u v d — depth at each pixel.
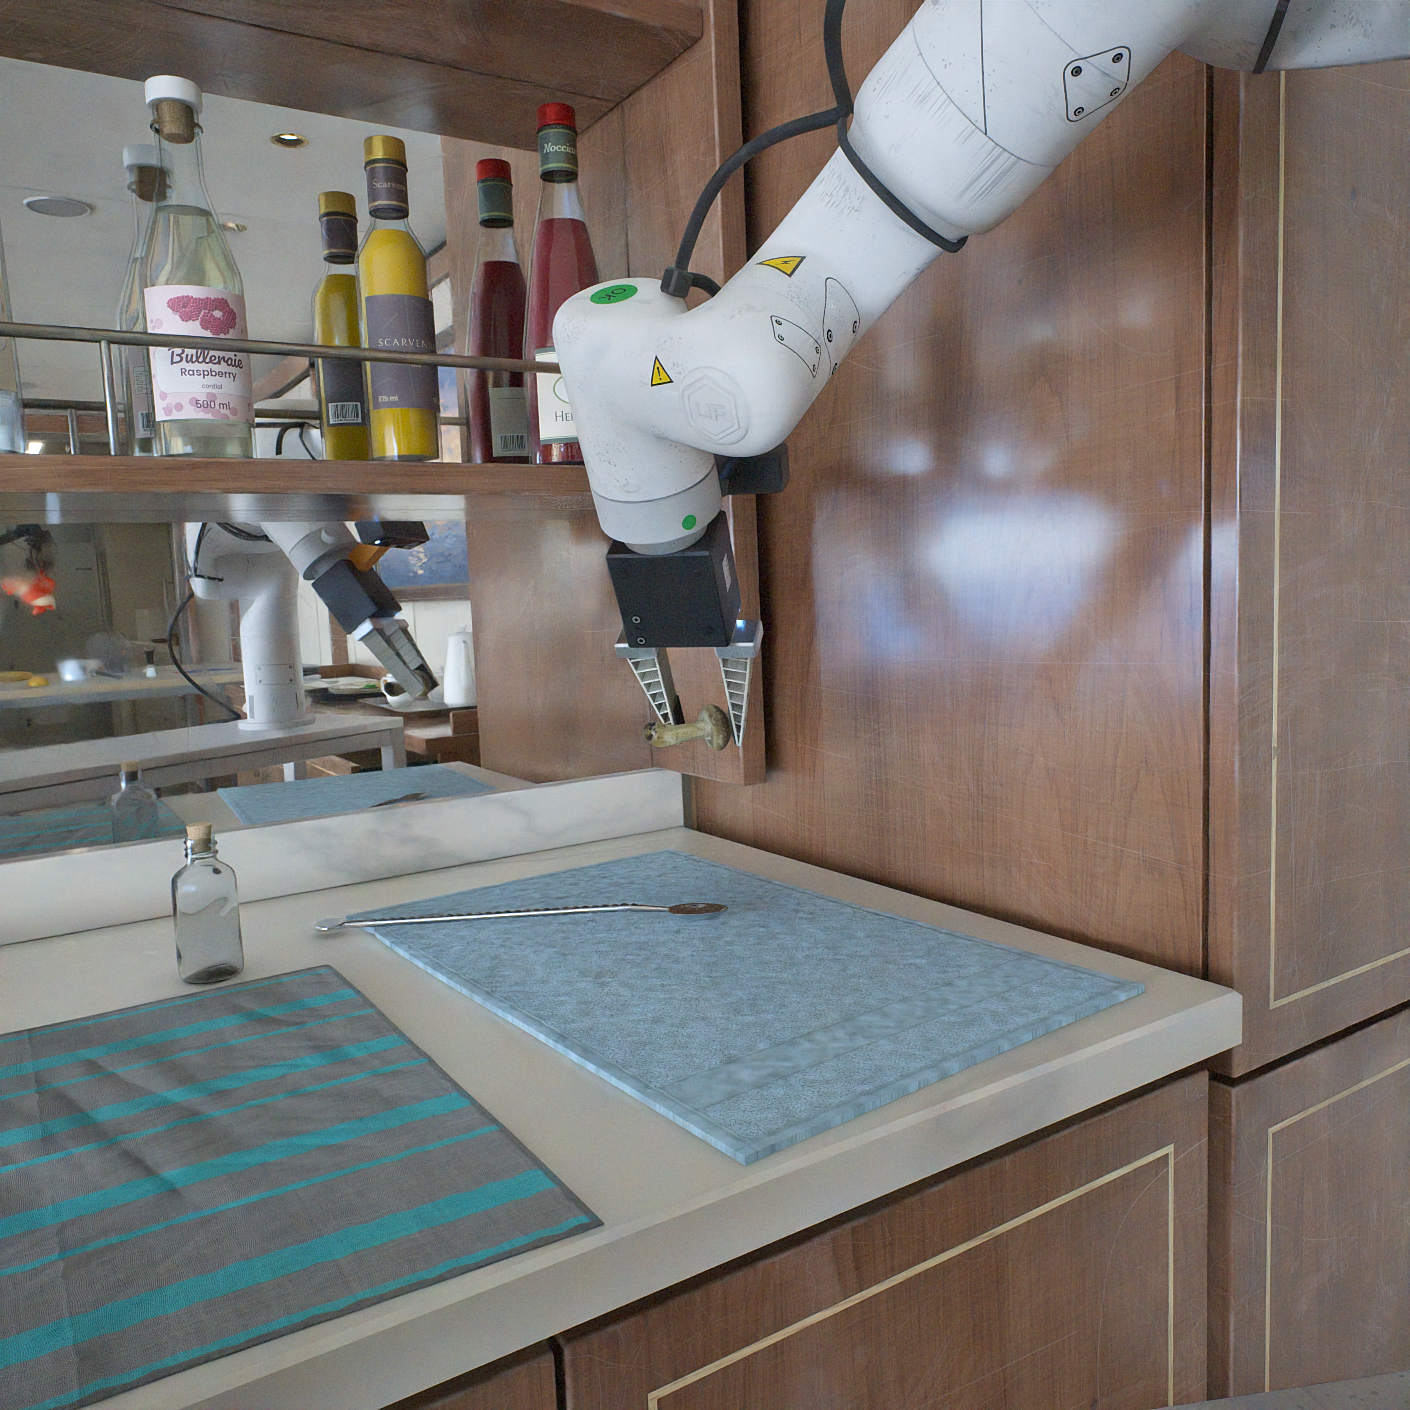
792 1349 0.506
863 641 0.919
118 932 0.856
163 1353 0.368
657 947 0.751
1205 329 0.647
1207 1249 0.676
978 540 0.805
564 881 0.932
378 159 0.872
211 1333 0.377
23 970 0.774
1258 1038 0.688
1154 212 0.666
